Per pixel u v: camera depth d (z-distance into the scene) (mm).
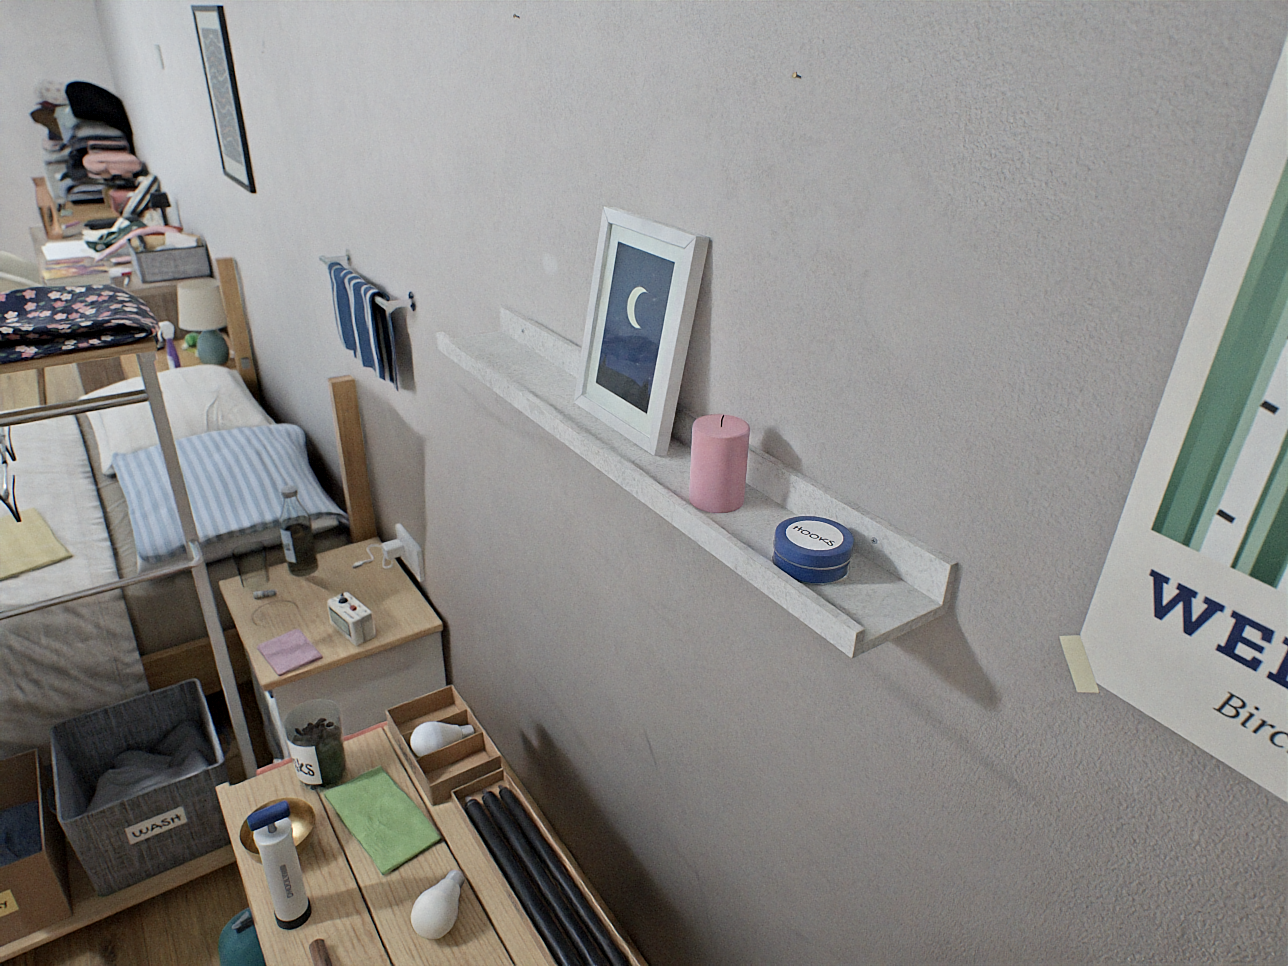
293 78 2010
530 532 1484
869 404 762
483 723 2002
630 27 914
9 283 3760
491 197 1292
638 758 1343
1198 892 615
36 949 1875
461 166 1354
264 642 1928
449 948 1154
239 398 2933
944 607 738
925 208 665
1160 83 509
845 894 973
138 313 1487
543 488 1393
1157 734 611
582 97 1023
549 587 1473
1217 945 612
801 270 792
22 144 5146
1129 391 569
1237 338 507
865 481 789
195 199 3683
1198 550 555
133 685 2134
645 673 1252
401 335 1808
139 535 2154
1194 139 501
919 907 872
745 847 1134
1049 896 729
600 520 1252
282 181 2337
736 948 1225
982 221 627
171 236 3761
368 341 1794
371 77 1587
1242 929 594
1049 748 691
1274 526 515
